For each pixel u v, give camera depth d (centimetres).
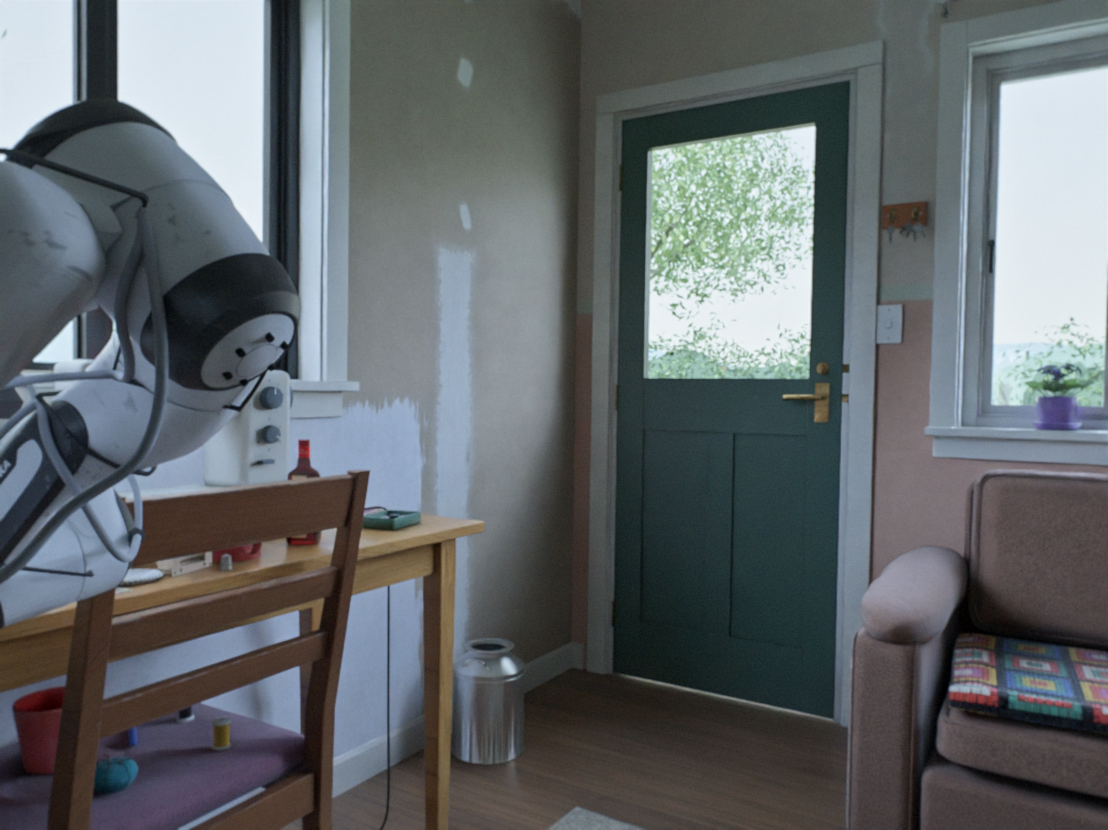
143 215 49.5
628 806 200.3
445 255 234.9
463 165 240.7
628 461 289.3
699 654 276.8
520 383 269.3
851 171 248.7
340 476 121.8
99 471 65.3
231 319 50.2
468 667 224.1
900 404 242.4
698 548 277.1
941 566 192.5
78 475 64.6
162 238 50.2
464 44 239.5
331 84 194.8
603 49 291.6
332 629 126.6
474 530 164.0
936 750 166.1
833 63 249.1
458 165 238.7
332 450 200.4
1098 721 144.6
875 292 244.0
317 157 195.4
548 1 277.2
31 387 86.0
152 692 101.2
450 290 237.2
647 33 282.6
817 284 254.5
